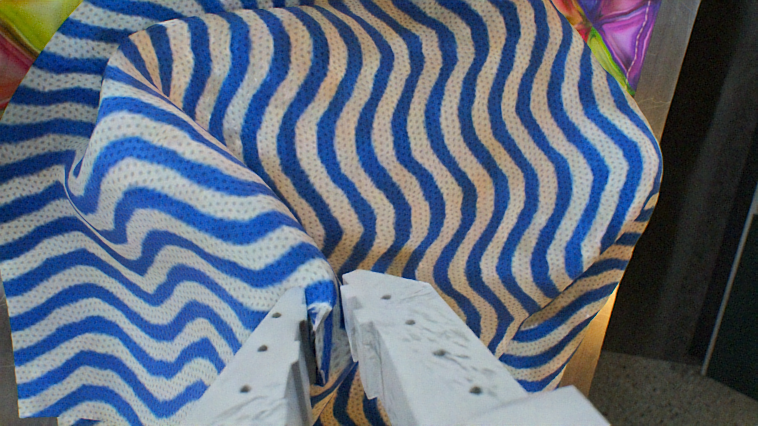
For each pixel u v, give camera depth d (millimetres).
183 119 122
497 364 77
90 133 161
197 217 114
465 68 166
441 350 82
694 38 1346
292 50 147
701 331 1465
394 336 87
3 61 155
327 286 103
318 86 149
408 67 164
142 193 118
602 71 177
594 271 192
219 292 125
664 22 224
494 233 175
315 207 155
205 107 152
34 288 165
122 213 128
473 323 198
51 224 163
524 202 173
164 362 156
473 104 164
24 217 161
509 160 169
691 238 1436
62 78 159
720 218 1457
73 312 168
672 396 1497
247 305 119
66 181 146
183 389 147
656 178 166
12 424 170
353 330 104
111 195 125
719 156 1425
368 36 163
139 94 125
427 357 81
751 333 1260
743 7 1379
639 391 1457
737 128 1430
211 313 132
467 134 163
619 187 168
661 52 225
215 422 73
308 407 92
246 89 146
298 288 106
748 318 1274
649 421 1484
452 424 60
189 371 145
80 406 170
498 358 208
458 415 69
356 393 198
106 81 125
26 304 165
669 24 225
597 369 1402
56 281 166
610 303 236
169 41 142
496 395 71
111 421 168
